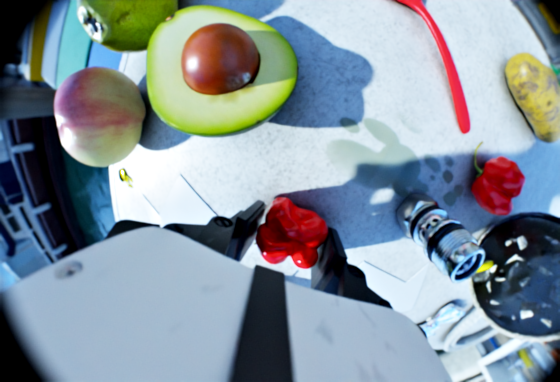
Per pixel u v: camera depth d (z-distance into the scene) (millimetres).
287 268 145
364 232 121
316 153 105
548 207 73
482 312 69
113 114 64
